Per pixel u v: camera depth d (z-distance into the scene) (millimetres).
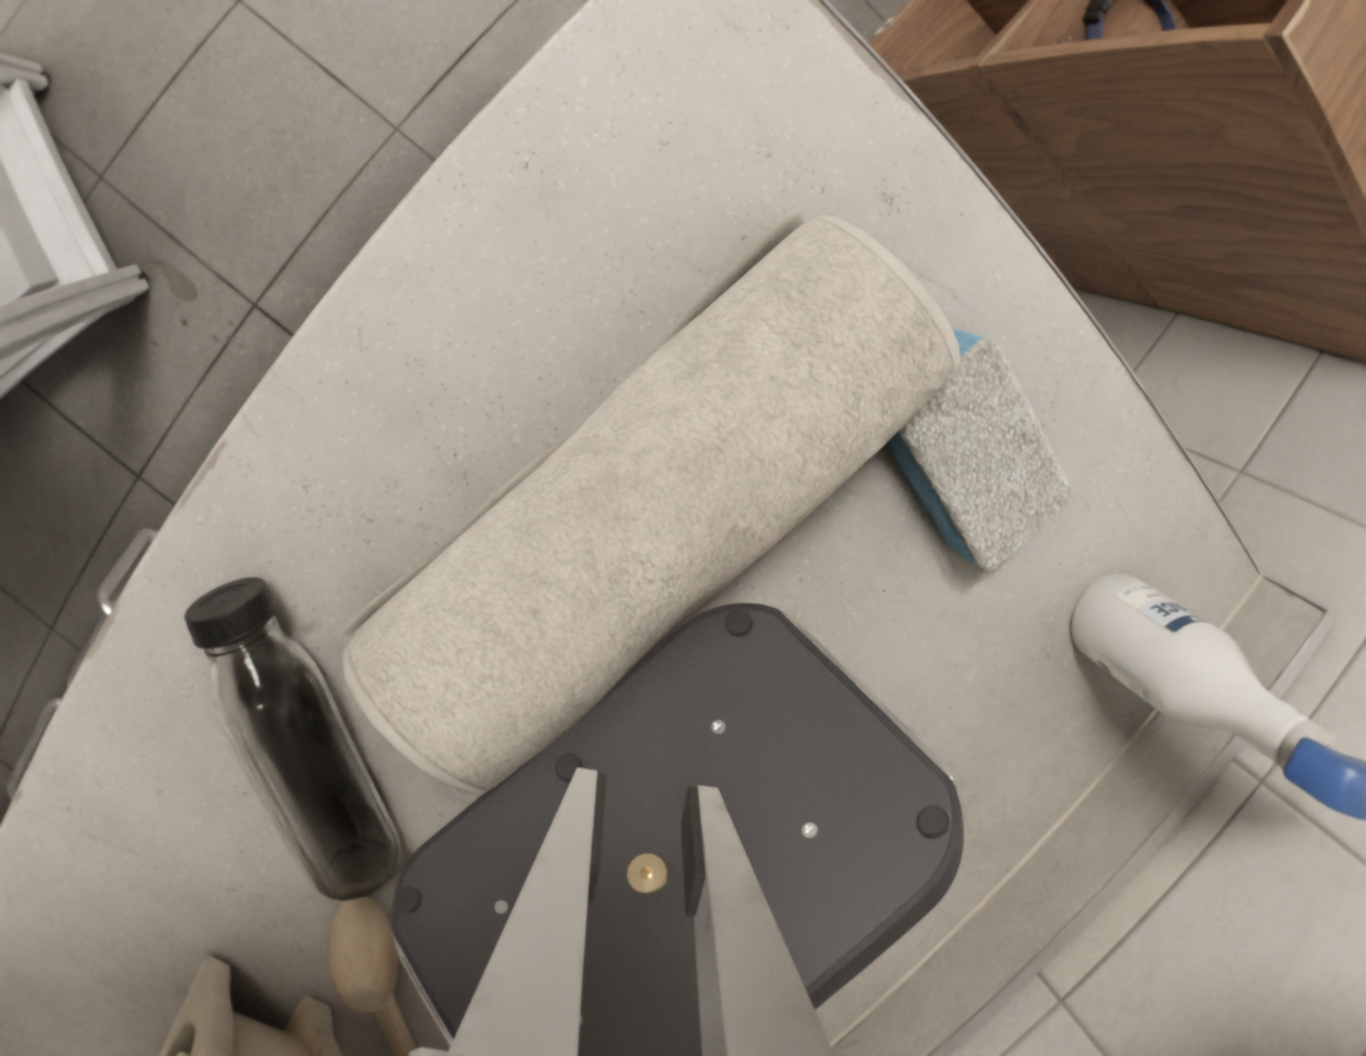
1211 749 572
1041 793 617
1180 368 839
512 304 419
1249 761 562
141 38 1008
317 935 495
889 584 523
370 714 377
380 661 381
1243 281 726
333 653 446
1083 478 540
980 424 457
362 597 441
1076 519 548
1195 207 694
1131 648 514
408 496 433
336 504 424
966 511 471
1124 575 564
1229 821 547
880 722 368
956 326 484
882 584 522
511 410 434
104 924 453
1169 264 813
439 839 400
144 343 1149
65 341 997
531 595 374
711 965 151
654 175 417
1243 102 529
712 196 428
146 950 466
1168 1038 479
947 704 564
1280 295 692
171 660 422
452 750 380
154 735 430
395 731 376
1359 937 421
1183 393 818
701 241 433
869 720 370
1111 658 531
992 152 906
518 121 392
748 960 149
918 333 378
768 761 374
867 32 1294
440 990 360
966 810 600
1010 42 772
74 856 435
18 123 873
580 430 397
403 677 376
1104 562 566
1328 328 665
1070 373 514
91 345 1123
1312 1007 417
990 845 620
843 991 630
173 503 1229
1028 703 584
